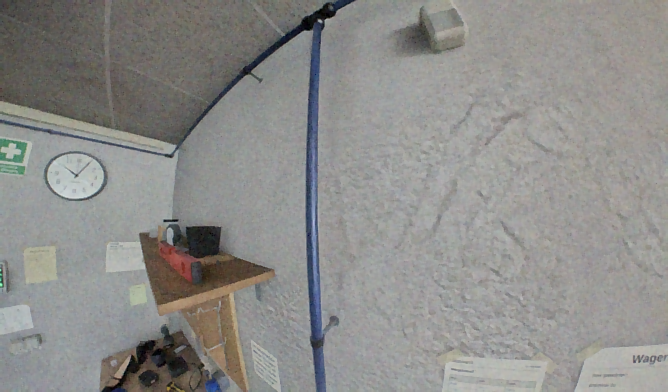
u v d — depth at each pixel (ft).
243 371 1.356
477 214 0.617
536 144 0.501
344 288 0.893
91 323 1.502
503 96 0.569
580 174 0.402
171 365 1.869
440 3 0.598
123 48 0.943
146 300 2.522
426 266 0.702
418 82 0.776
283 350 1.101
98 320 1.622
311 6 1.093
